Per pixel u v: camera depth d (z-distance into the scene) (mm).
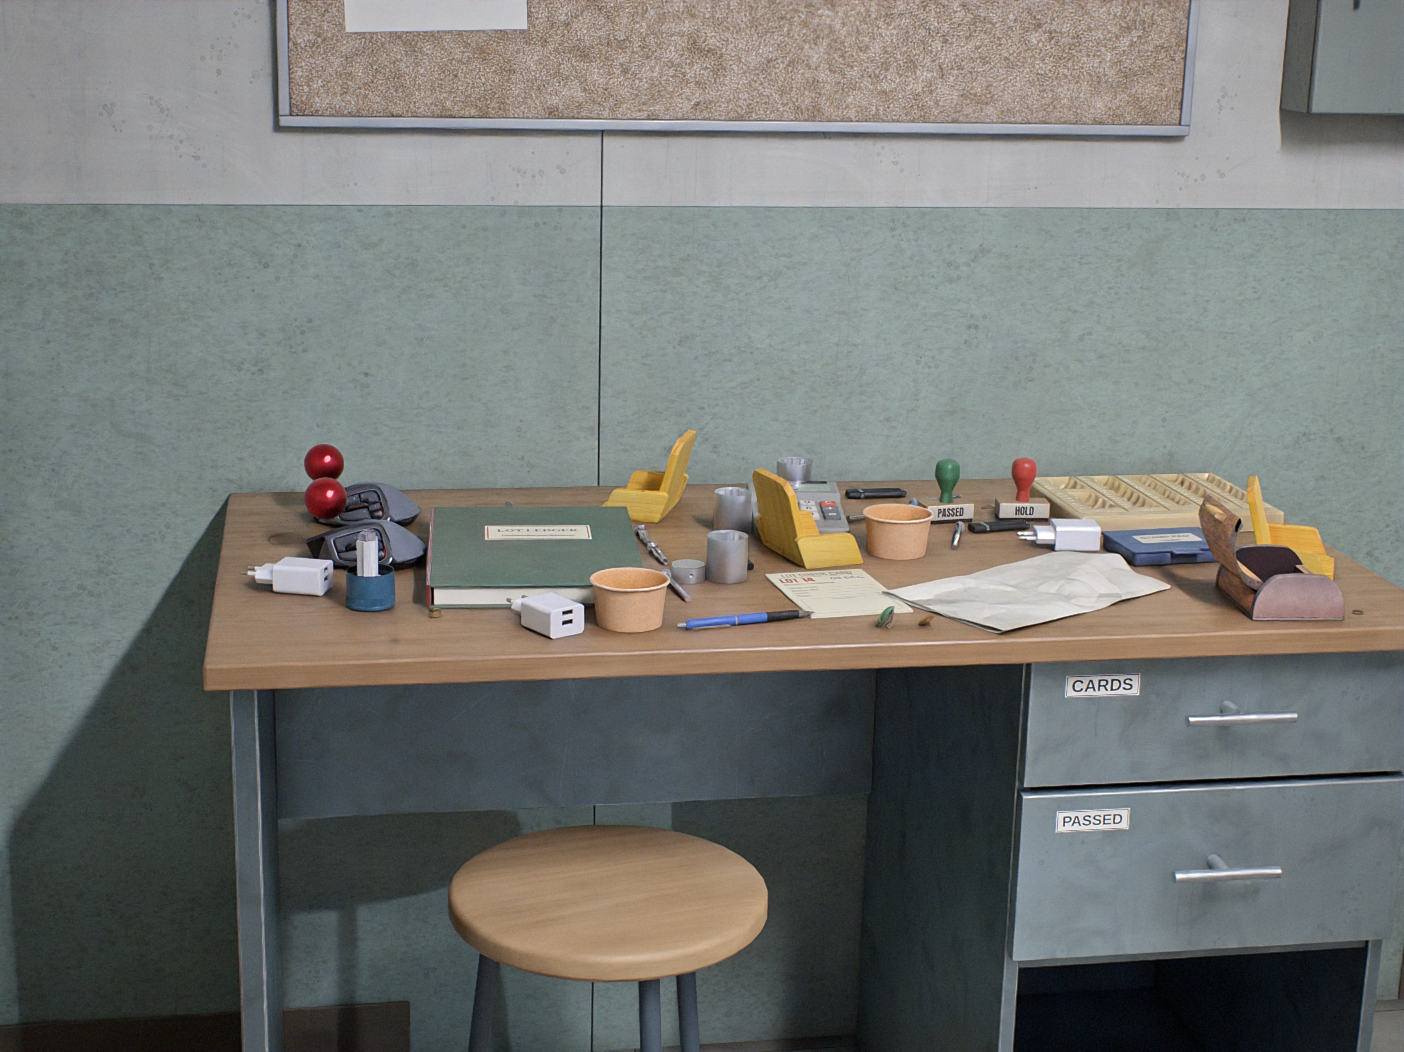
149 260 2405
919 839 2459
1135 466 2676
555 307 2498
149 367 2435
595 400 2535
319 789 2546
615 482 2564
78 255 2390
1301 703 2121
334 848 2621
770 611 2082
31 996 2602
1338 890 2183
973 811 2250
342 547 2181
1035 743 2081
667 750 2610
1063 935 2141
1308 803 2151
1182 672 2089
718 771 2629
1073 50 2512
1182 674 2090
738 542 2162
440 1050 2715
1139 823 2124
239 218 2410
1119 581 2180
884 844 2615
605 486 2553
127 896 2591
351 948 2659
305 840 2612
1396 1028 2862
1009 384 2619
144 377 2437
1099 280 2605
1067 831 2112
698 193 2493
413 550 2199
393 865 2640
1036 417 2636
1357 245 2651
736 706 2611
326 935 2648
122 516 2473
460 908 2091
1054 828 2109
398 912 2657
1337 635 2075
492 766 2576
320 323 2456
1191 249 2615
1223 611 2118
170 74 2358
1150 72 2535
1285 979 2425
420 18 2375
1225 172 2598
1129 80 2533
